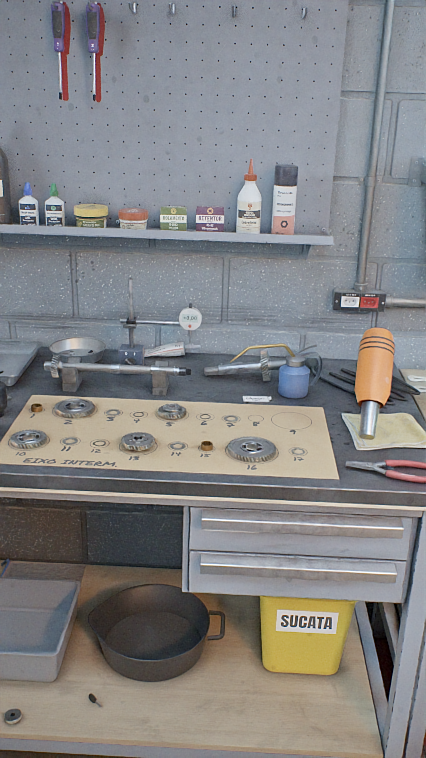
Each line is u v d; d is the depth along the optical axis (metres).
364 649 2.019
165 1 1.710
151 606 2.106
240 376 1.891
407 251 1.925
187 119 1.805
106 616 2.018
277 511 1.465
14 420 1.616
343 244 1.924
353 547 1.489
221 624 1.951
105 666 1.914
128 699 1.816
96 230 1.797
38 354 1.995
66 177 1.870
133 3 1.715
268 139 1.815
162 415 1.638
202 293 1.990
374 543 1.483
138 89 1.784
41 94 1.798
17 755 1.881
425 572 1.497
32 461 1.447
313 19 1.711
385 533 1.433
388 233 1.910
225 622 2.081
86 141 1.835
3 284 2.004
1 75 1.786
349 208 1.890
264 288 1.978
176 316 2.018
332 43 1.729
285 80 1.763
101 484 1.405
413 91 1.779
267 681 1.883
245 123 1.803
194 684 1.866
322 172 1.839
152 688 1.850
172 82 1.775
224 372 1.869
